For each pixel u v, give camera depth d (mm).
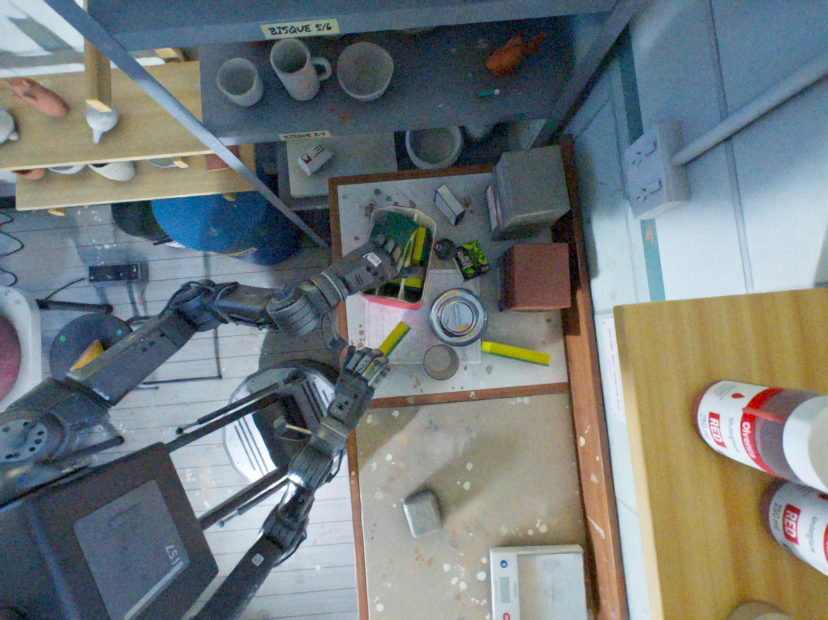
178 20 468
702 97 432
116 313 1596
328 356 1581
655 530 299
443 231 865
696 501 300
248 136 720
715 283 437
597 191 688
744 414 254
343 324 852
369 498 824
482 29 730
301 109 720
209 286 645
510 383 841
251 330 1589
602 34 534
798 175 334
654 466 302
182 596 549
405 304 740
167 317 624
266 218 1218
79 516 467
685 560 297
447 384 841
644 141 496
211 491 1544
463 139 1077
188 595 559
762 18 355
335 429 607
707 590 295
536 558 785
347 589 1516
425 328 847
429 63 726
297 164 1061
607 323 687
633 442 314
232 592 608
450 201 796
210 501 1541
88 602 434
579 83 640
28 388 1179
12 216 1627
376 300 779
